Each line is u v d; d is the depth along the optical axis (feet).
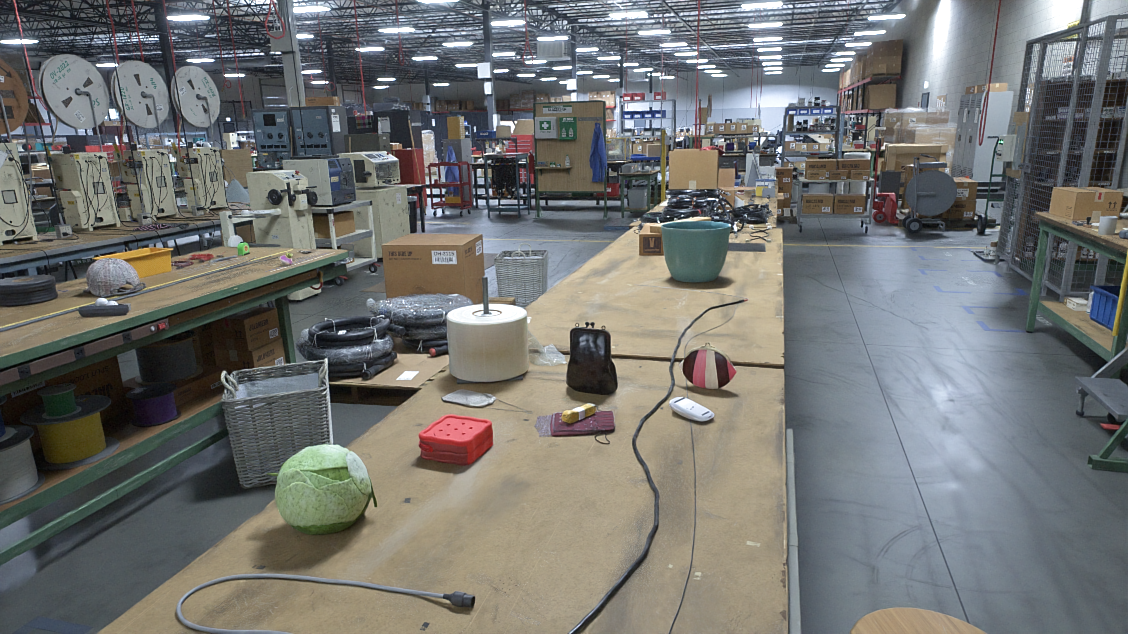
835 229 33.693
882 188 40.532
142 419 10.629
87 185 20.233
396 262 18.562
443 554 3.975
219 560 3.985
